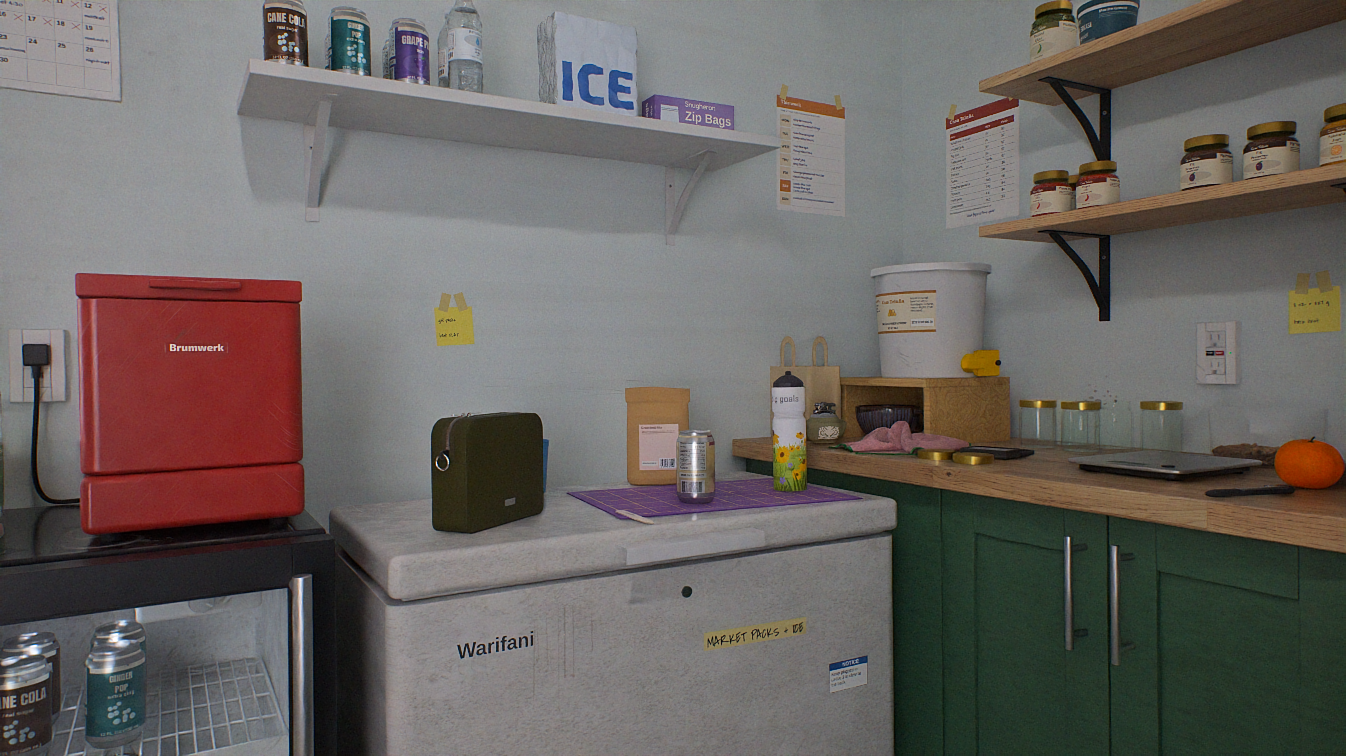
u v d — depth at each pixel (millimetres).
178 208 1526
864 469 1692
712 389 2069
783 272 2168
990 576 1499
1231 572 1158
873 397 2134
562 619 1244
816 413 1938
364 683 1275
